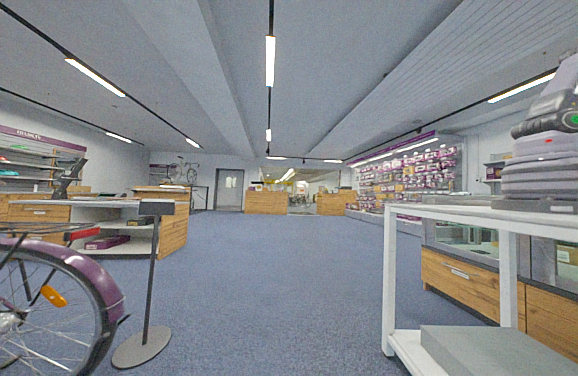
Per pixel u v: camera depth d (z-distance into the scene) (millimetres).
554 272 666
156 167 5685
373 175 4677
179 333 774
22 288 1075
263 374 610
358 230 3245
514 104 1997
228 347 712
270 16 1092
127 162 4838
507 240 719
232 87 2014
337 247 2136
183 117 3070
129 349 680
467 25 1137
